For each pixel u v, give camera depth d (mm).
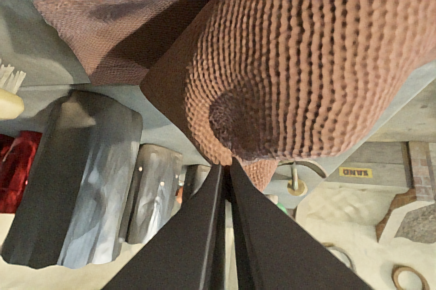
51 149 196
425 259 2609
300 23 52
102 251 204
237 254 75
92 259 198
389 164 2174
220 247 65
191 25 84
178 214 60
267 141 68
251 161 92
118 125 223
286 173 457
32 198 185
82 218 188
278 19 55
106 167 209
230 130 89
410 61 50
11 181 347
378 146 2246
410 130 1967
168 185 364
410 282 2582
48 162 193
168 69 107
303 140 60
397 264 2653
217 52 67
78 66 178
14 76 207
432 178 2052
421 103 1569
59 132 201
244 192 68
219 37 67
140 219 332
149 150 360
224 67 67
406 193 2172
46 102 255
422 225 2460
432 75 142
